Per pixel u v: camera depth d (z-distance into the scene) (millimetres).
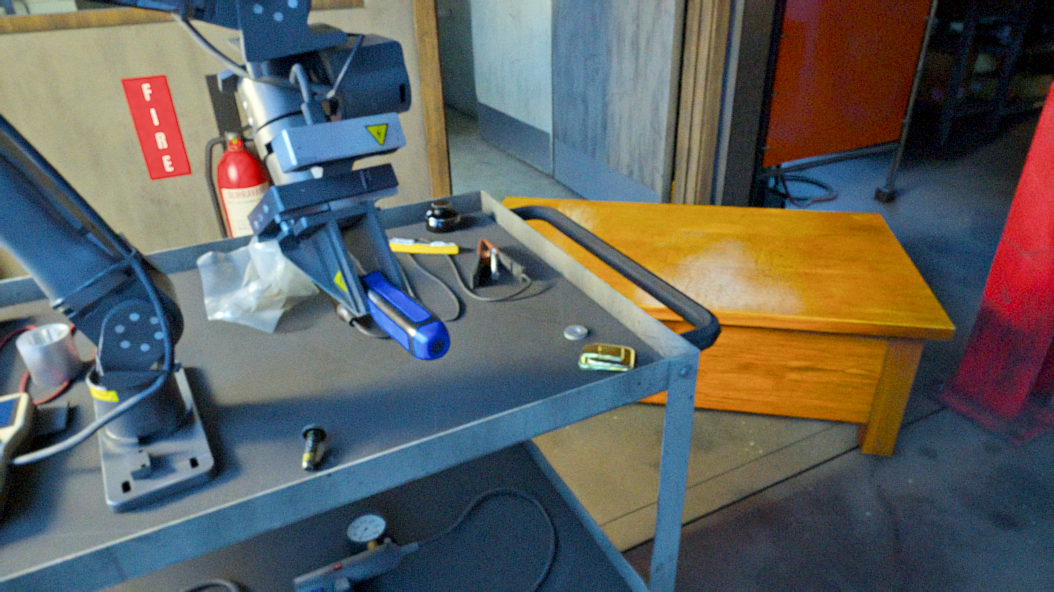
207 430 596
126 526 502
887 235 2013
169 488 525
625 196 3088
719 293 1728
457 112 5186
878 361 1679
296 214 498
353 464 509
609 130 3091
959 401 1965
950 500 1658
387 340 718
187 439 570
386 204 2160
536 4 3483
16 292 803
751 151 2768
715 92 2541
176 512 512
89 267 494
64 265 486
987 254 2833
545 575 889
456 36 4947
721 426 1920
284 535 967
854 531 1582
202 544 479
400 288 526
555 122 3567
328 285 528
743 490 1704
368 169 531
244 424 602
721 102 2594
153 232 1888
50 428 594
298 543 954
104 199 1800
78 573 445
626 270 835
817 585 1458
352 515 960
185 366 684
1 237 464
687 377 631
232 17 478
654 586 763
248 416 611
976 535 1564
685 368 627
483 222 994
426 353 450
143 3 455
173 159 1833
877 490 1693
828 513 1632
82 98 1687
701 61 2503
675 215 2188
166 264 865
